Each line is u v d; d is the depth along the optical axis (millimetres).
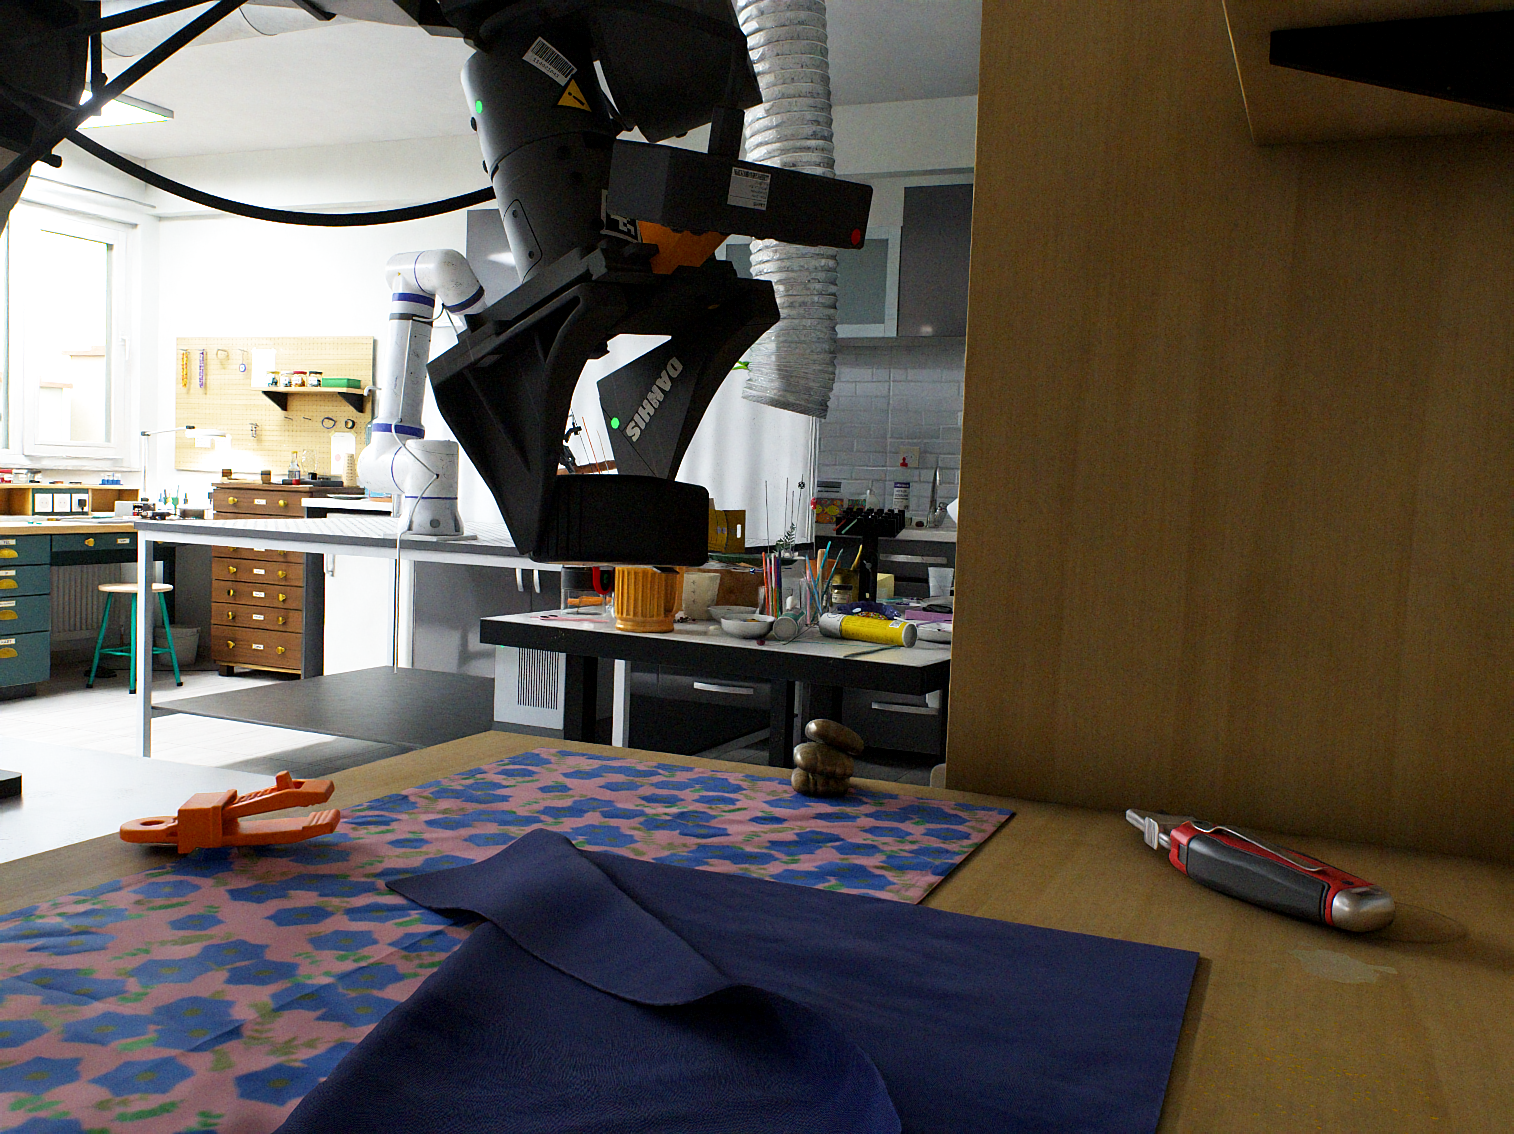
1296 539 667
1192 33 676
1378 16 482
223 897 508
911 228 5207
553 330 525
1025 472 718
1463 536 638
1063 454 710
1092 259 700
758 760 5092
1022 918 523
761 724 4591
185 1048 376
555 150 548
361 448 6661
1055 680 717
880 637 2639
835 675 2441
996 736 731
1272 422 669
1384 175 644
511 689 4436
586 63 567
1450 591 641
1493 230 627
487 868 549
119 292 7005
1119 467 699
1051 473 713
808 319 3351
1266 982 464
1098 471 703
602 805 669
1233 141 670
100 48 652
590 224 545
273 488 6338
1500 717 635
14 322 6476
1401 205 642
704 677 5329
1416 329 642
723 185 478
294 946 459
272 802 567
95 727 5223
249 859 557
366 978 432
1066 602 713
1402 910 552
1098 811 703
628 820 641
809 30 3348
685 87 548
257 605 6757
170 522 4446
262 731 5272
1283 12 481
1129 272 693
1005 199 716
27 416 6557
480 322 561
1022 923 517
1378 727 656
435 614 5827
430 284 4069
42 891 509
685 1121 340
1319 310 658
